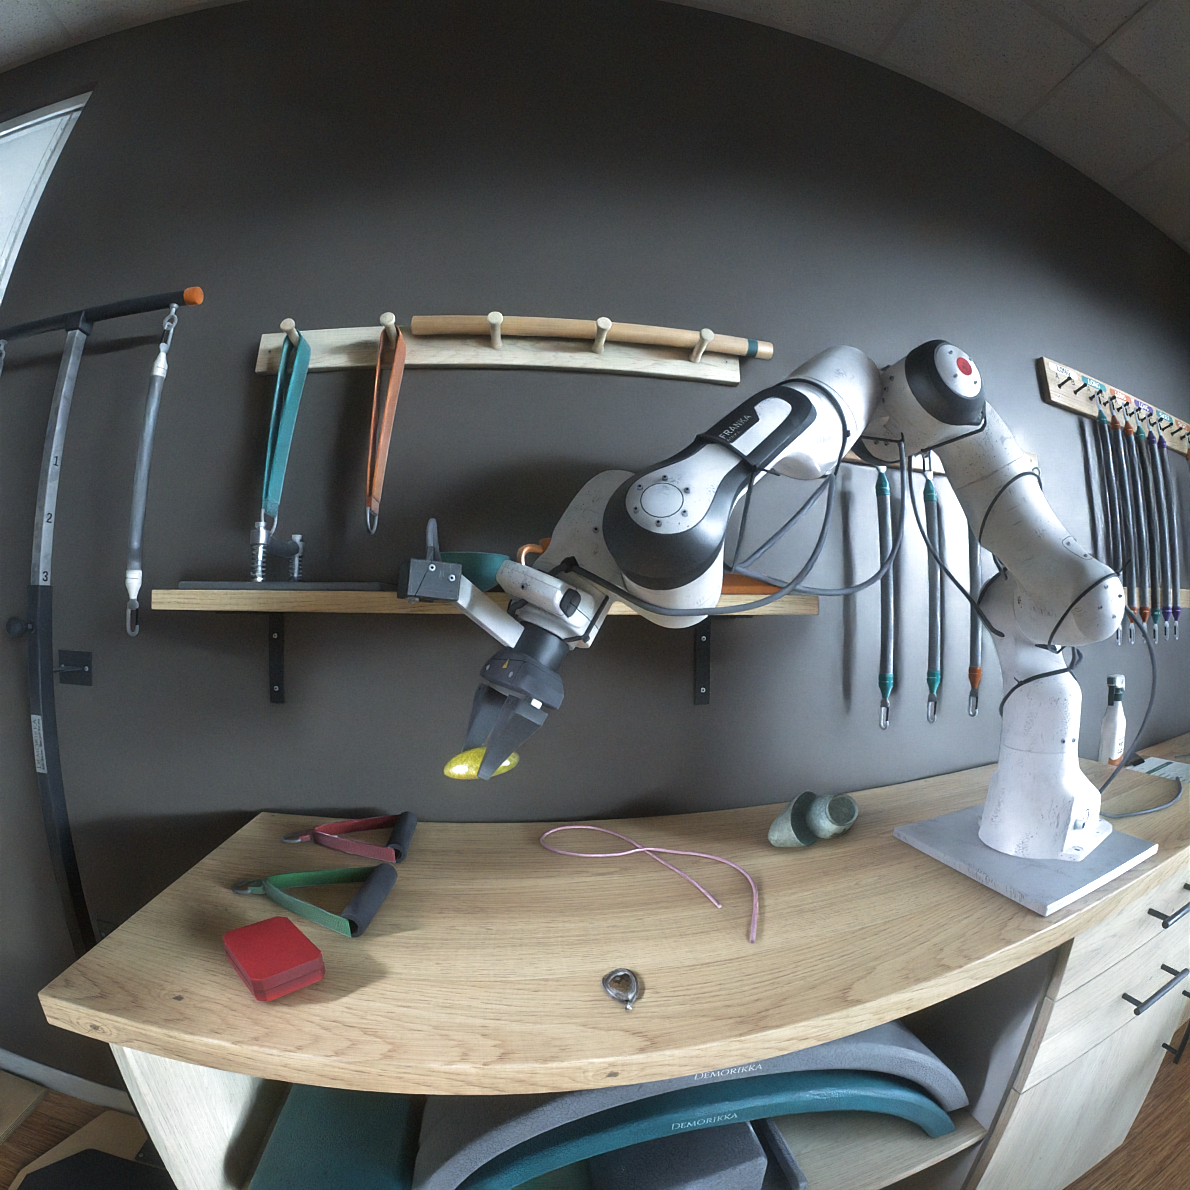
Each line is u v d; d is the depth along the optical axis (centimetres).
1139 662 108.6
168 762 71.8
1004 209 106.4
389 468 79.8
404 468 80.2
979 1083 47.6
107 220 69.8
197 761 72.8
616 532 41.5
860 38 95.2
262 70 75.4
